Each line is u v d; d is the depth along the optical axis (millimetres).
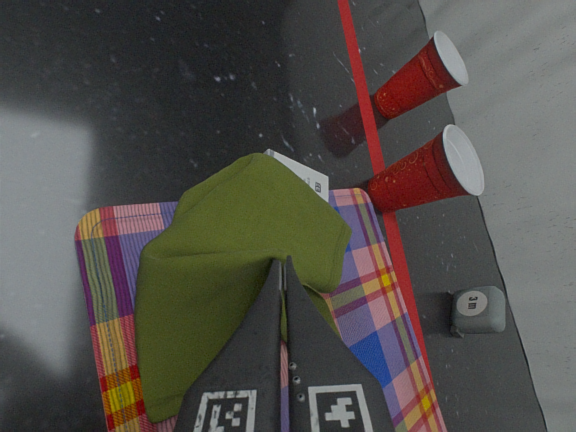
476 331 388
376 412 95
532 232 545
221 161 264
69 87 207
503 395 445
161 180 227
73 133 200
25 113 187
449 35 696
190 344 196
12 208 170
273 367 113
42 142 188
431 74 394
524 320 539
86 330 174
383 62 528
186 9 290
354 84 444
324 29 438
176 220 201
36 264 169
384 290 342
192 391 104
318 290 244
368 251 345
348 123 404
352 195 357
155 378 178
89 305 175
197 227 196
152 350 178
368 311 316
